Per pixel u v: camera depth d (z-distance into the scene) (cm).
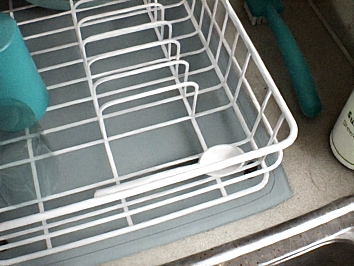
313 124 56.8
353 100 47.9
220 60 61.2
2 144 48.0
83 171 49.6
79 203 34.6
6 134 51.2
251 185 50.6
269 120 56.6
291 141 40.2
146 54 60.7
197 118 55.4
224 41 53.3
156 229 46.4
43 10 64.0
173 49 61.7
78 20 63.4
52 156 50.2
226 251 45.6
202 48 59.0
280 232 47.4
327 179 52.2
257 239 46.7
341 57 64.2
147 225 44.3
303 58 58.7
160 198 48.6
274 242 46.8
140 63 59.7
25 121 48.8
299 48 64.4
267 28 66.2
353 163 52.0
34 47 59.7
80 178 49.0
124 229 43.6
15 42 42.5
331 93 60.1
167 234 46.2
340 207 49.7
